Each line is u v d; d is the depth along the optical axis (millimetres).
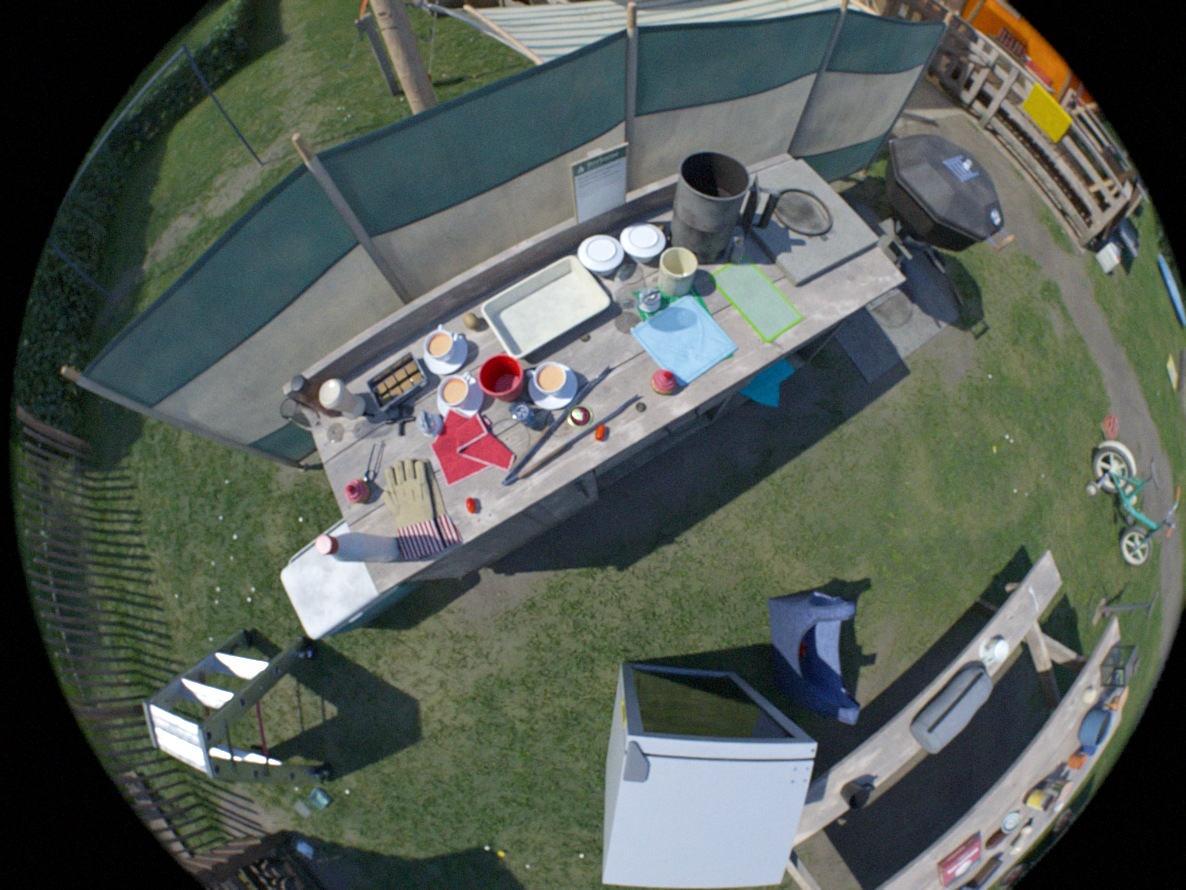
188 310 884
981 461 1952
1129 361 2139
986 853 832
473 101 926
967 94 2561
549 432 1128
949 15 1091
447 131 965
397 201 1083
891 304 2181
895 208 1550
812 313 1209
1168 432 1979
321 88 2817
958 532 1868
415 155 980
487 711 1722
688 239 1156
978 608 1755
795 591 1823
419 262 1342
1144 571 1718
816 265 1216
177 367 998
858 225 1259
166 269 2377
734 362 1172
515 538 1544
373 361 1186
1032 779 904
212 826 1405
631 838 885
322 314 1245
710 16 1659
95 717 1010
